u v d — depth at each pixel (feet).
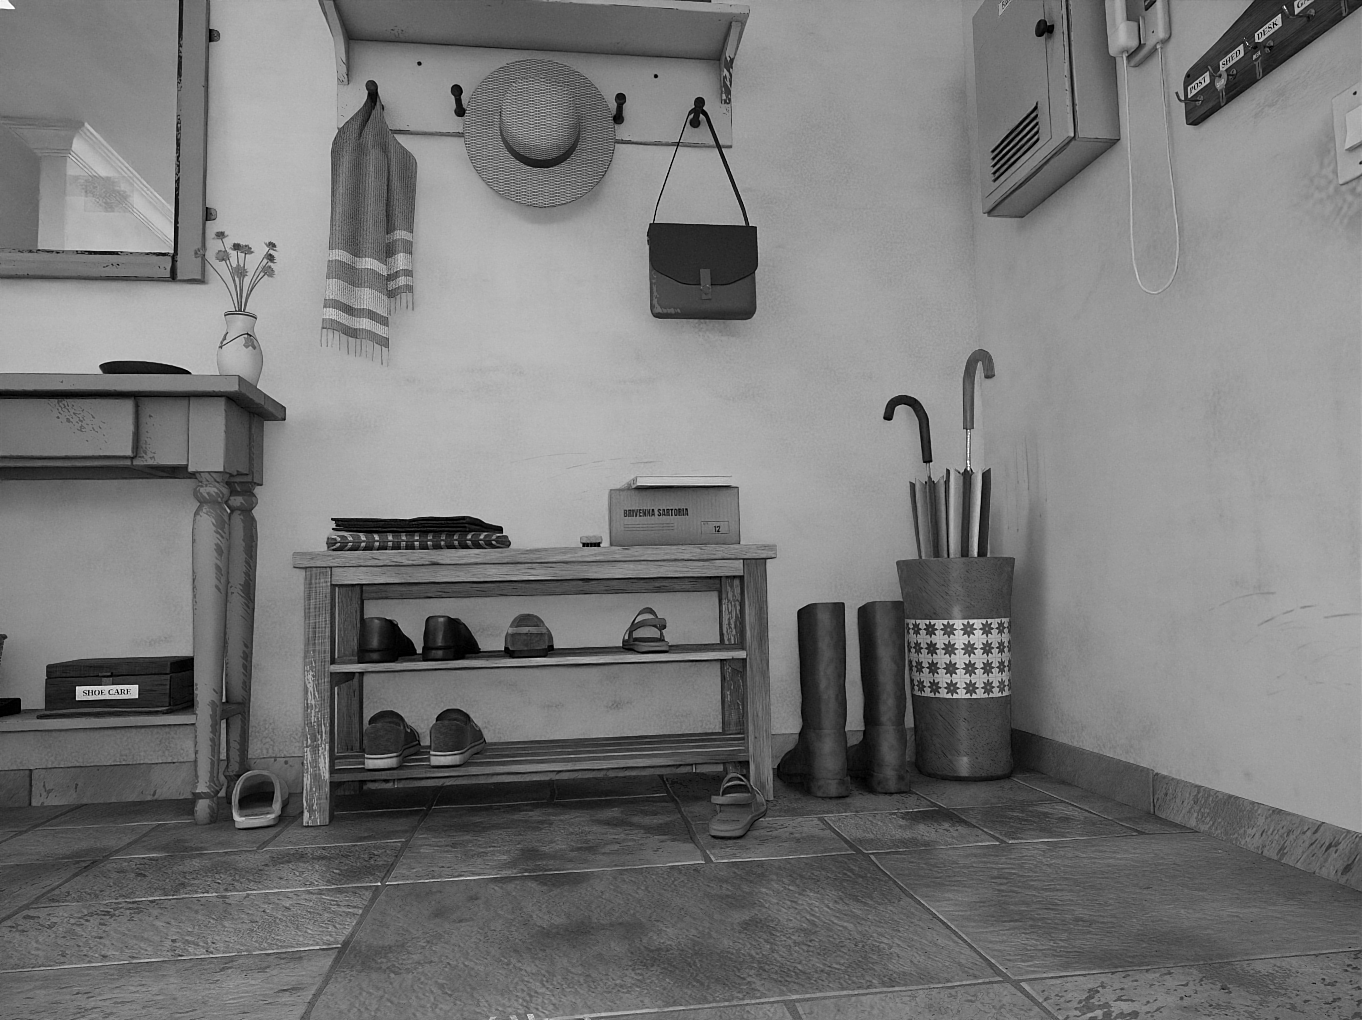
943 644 6.290
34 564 6.316
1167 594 5.155
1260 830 4.444
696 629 6.902
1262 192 4.430
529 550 5.694
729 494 6.097
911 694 7.087
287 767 6.391
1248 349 4.532
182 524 6.468
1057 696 6.304
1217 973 3.119
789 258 7.245
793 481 7.099
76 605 6.331
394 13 6.565
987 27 6.498
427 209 6.887
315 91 6.846
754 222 7.230
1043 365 6.431
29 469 6.113
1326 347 4.074
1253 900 3.814
